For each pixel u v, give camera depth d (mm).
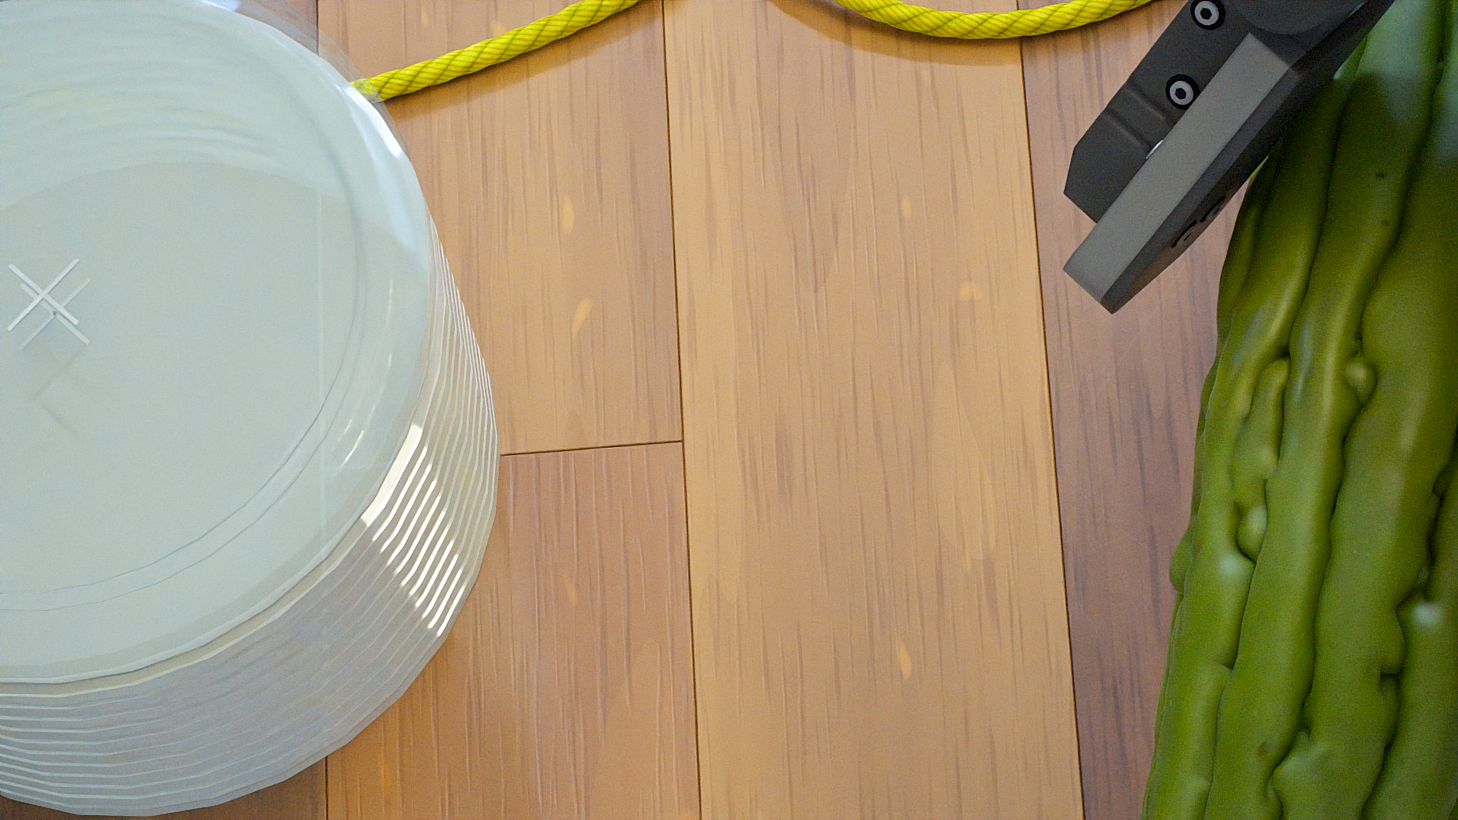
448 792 545
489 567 555
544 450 560
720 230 569
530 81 581
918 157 569
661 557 552
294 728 535
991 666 541
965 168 567
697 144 574
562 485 558
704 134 574
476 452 541
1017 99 570
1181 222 415
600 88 579
